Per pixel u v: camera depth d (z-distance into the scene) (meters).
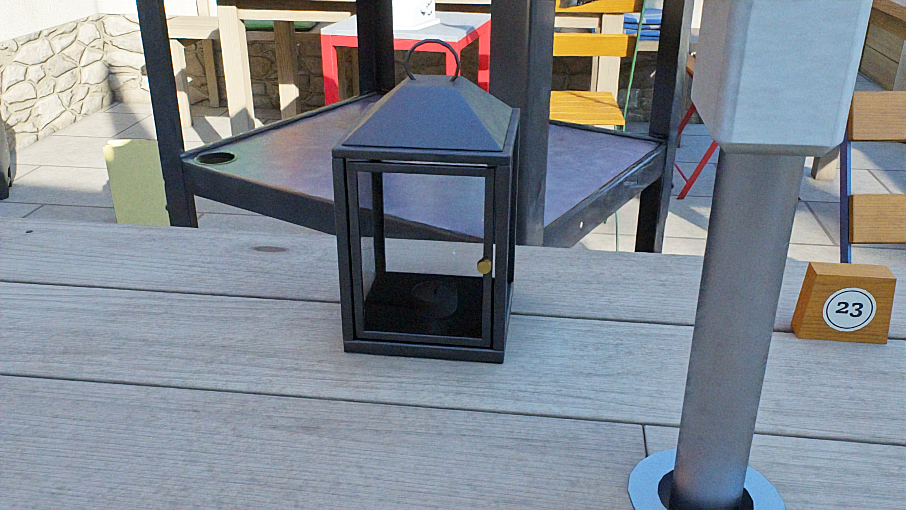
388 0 1.671
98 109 4.143
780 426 0.579
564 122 1.536
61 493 0.515
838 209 2.954
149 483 0.523
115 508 0.503
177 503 0.506
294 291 0.762
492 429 0.573
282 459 0.544
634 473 0.530
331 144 1.431
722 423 0.464
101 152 3.531
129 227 0.898
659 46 1.402
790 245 2.670
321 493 0.514
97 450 0.553
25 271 0.799
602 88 2.792
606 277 0.790
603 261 0.822
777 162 0.398
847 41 0.363
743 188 0.409
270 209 1.234
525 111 0.933
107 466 0.538
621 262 0.820
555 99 2.554
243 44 2.926
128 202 2.630
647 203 1.513
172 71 1.316
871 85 4.657
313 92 4.133
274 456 0.547
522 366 0.648
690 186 3.021
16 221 0.912
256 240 0.867
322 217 1.179
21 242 0.861
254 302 0.743
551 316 0.727
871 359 0.659
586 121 2.350
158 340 0.682
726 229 0.422
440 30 2.366
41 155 3.490
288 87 3.518
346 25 2.437
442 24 2.458
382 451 0.552
